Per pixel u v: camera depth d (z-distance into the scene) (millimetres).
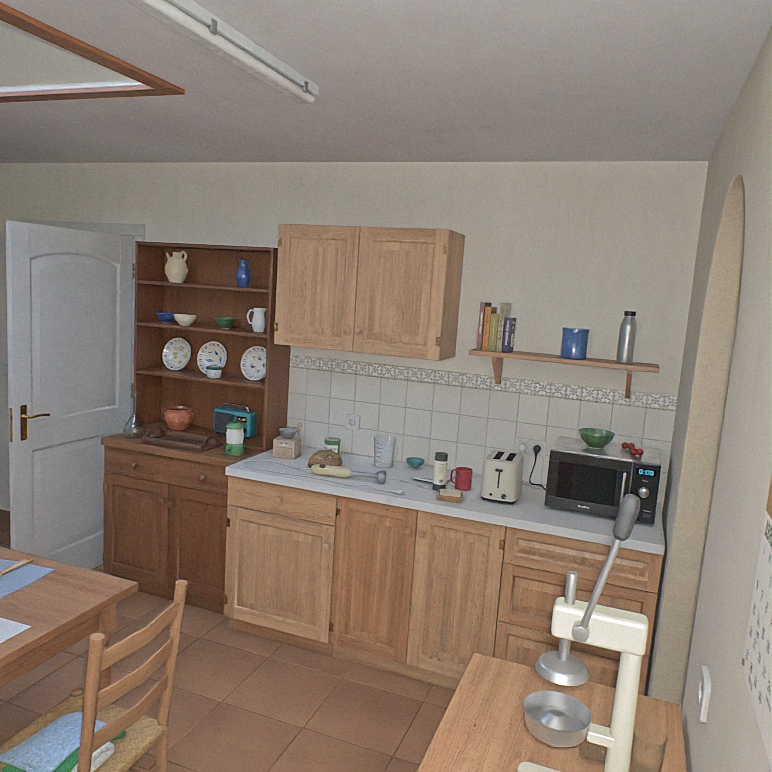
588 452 2983
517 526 2855
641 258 3146
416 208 3501
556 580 2848
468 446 3539
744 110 1875
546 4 1519
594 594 1113
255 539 3366
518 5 1533
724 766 1070
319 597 3271
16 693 2907
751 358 1277
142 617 3618
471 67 1973
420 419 3617
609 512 2922
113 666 3154
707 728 1267
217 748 2650
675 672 2579
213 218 3939
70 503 3922
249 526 3374
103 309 3991
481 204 3380
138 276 3881
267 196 3798
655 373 3181
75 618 2090
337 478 3279
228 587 3457
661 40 1680
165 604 3777
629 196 3134
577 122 2500
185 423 3989
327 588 3249
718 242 2247
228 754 2621
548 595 2868
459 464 3568
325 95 2366
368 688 3114
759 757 860
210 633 3502
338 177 3634
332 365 3765
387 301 3288
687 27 1592
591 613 1120
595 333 3257
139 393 4001
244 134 3090
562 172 3226
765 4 1447
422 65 1984
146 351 4016
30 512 3658
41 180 4363
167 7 1551
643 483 2859
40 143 3660
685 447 2476
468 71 2010
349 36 1793
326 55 1953
